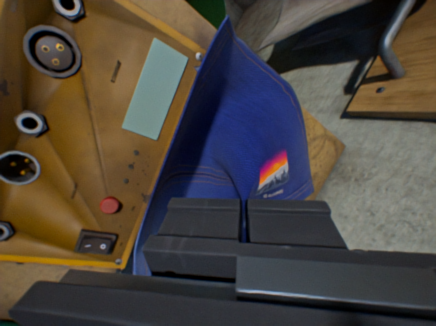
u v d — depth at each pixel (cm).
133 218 13.6
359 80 29.6
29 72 9.7
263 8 75.5
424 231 18.0
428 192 18.8
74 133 11.0
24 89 9.8
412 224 18.8
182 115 11.4
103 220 12.9
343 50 34.6
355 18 29.2
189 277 5.4
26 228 11.4
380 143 23.8
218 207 6.5
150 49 11.2
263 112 17.2
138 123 12.0
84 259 13.1
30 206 11.2
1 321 15.8
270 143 15.9
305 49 43.5
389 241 19.6
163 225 6.3
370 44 30.6
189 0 75.0
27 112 9.9
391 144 22.9
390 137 23.2
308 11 33.1
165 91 12.1
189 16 15.4
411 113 21.3
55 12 9.4
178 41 11.8
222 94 17.2
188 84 12.7
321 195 27.1
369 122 25.9
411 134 21.7
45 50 9.7
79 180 11.7
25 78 9.7
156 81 11.8
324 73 36.0
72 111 10.7
